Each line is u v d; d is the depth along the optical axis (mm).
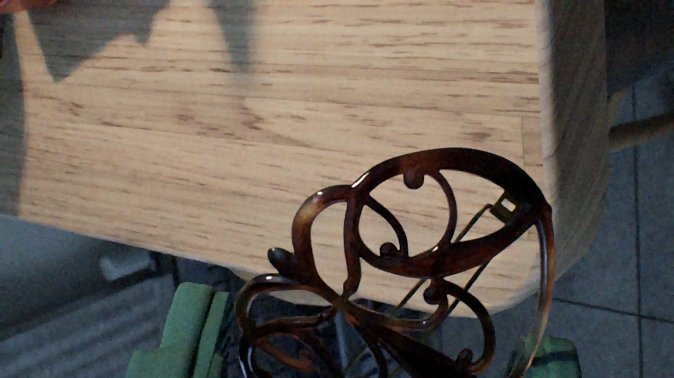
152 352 186
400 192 380
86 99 494
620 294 1391
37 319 1609
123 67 468
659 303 1356
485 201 356
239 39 414
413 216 379
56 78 505
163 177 470
